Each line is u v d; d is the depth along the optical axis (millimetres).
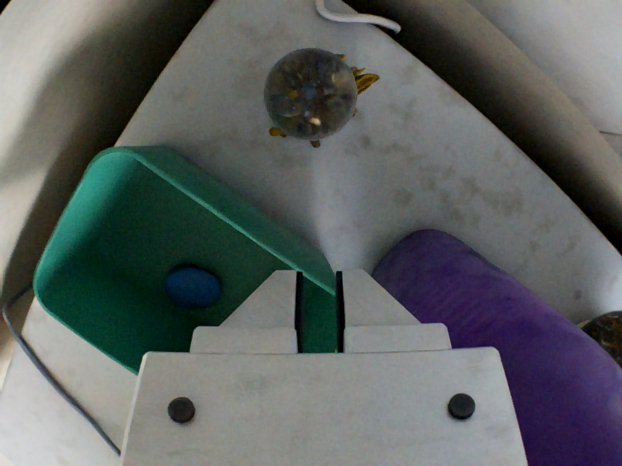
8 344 504
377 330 132
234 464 92
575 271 379
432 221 358
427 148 343
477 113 340
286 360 112
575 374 163
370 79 274
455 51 406
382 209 353
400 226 357
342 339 148
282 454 94
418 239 333
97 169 243
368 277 159
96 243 334
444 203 355
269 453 94
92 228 309
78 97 316
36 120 270
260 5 309
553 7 211
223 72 319
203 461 92
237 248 349
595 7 176
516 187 356
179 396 104
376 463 92
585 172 433
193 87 320
